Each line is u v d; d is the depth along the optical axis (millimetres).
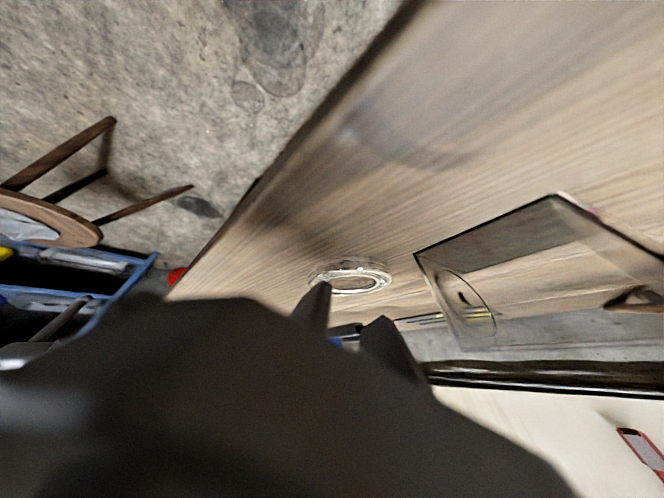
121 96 637
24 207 461
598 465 292
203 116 698
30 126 706
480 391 419
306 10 493
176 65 576
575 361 364
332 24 516
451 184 79
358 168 71
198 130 740
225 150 815
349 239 114
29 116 677
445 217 99
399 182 77
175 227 1266
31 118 683
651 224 112
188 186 944
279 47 550
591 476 291
